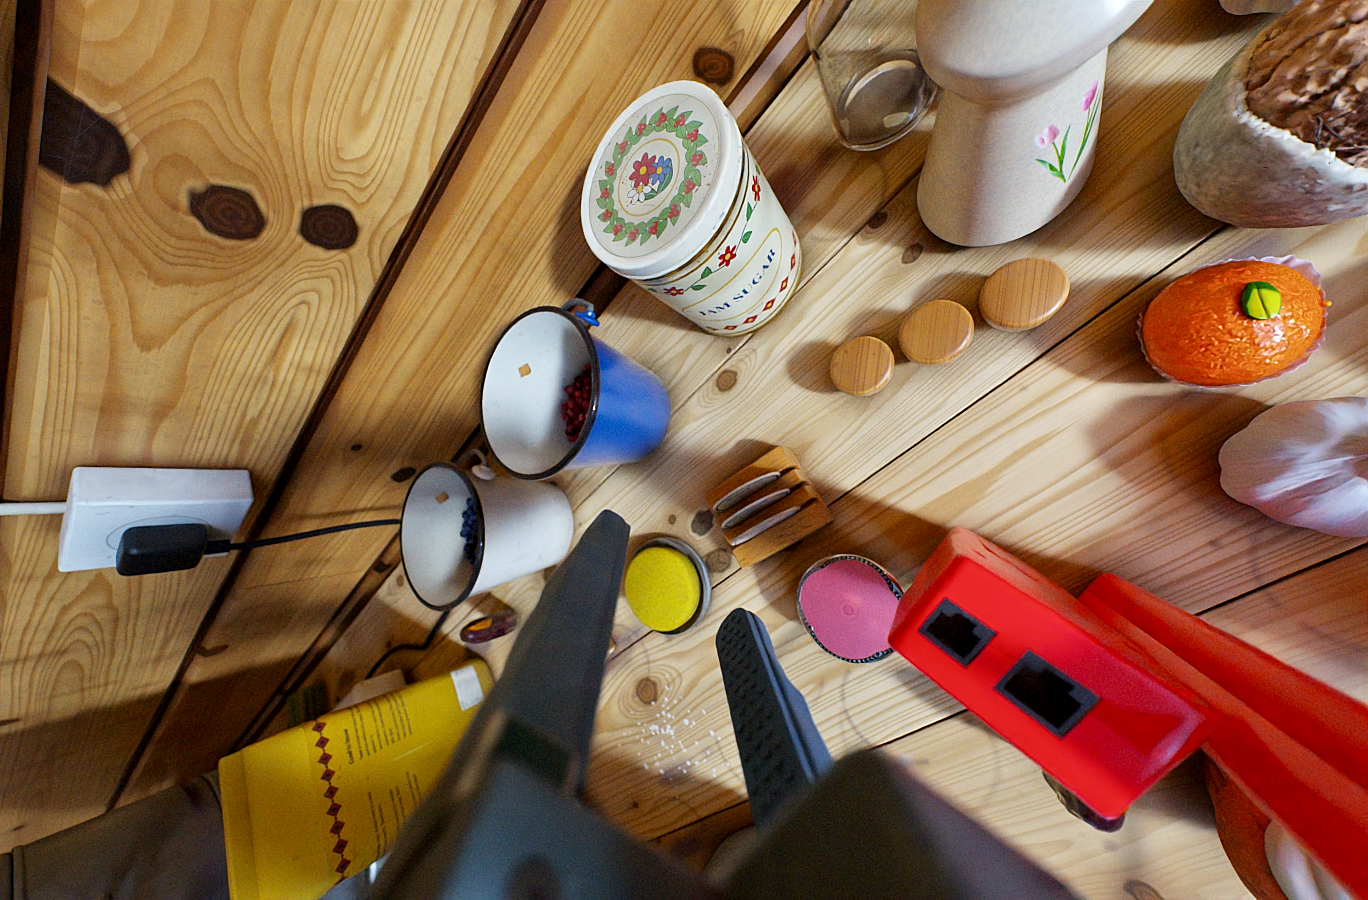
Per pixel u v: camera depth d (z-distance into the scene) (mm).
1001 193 192
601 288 390
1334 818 71
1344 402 152
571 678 65
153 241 214
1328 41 131
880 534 255
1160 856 188
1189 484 190
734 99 320
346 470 405
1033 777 212
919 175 255
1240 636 179
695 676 316
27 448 257
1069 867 203
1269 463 156
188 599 433
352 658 614
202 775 412
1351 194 140
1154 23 204
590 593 90
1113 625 162
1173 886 186
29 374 232
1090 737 92
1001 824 218
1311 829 72
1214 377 168
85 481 275
